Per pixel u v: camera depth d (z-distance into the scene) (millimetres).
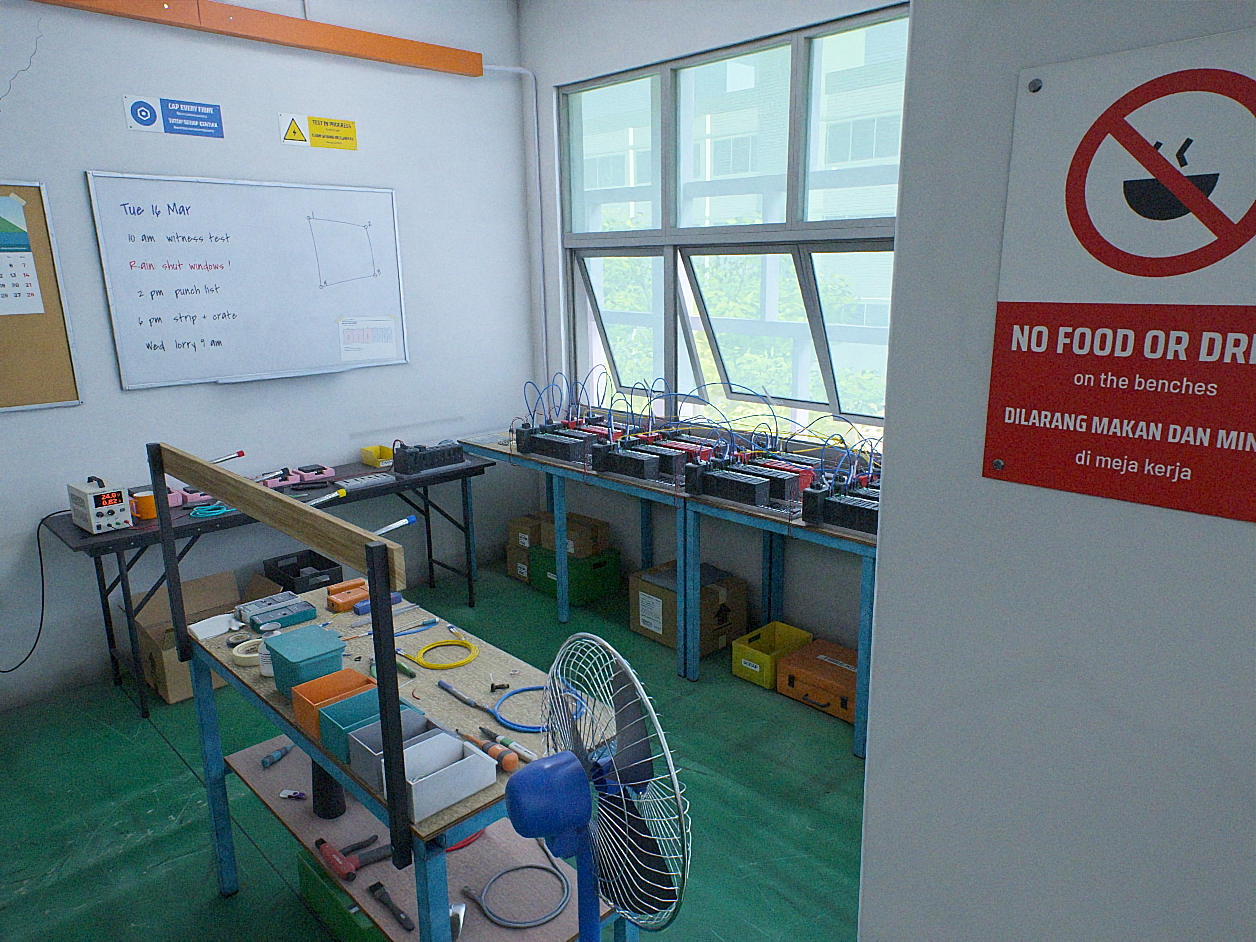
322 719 1677
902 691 679
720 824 2694
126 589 3267
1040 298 551
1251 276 473
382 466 4211
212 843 2655
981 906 663
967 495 611
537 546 4637
